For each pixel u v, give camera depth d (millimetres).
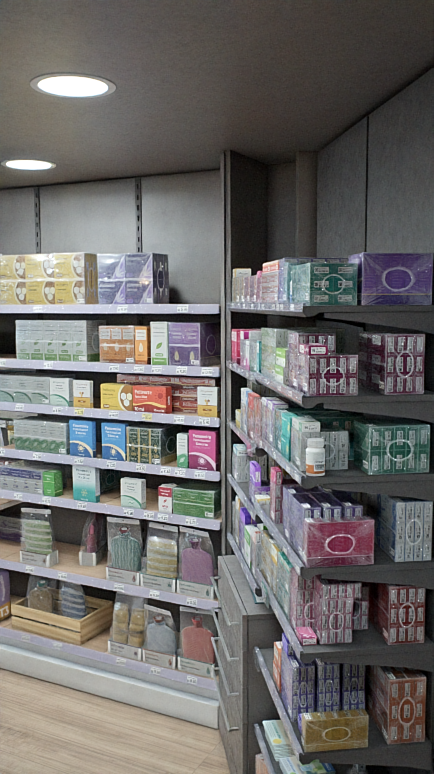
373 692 2136
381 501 2070
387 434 1930
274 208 3376
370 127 2417
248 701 2620
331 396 1892
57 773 2991
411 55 1878
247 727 2633
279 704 2236
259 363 2508
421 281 1898
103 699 3546
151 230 3642
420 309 1891
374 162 2387
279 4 1551
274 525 2303
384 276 1882
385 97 2265
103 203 3751
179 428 3459
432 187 1961
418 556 1980
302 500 2043
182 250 3577
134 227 3684
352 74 2033
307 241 3103
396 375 1917
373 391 1992
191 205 3530
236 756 2781
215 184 3463
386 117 2276
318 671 2133
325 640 2003
